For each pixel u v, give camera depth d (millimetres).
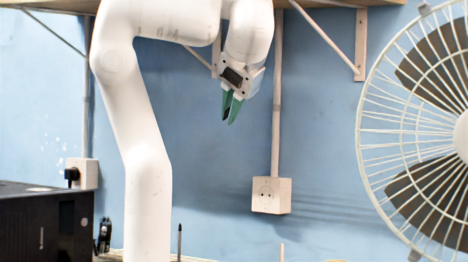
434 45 1388
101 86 1723
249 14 1612
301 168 2050
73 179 2403
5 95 2658
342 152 1986
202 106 2218
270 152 2100
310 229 2038
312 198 2033
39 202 1960
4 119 2662
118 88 1711
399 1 1865
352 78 1968
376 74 1934
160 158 1619
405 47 1893
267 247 2109
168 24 1600
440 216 1388
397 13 1903
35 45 2577
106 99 1730
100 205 2432
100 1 2025
